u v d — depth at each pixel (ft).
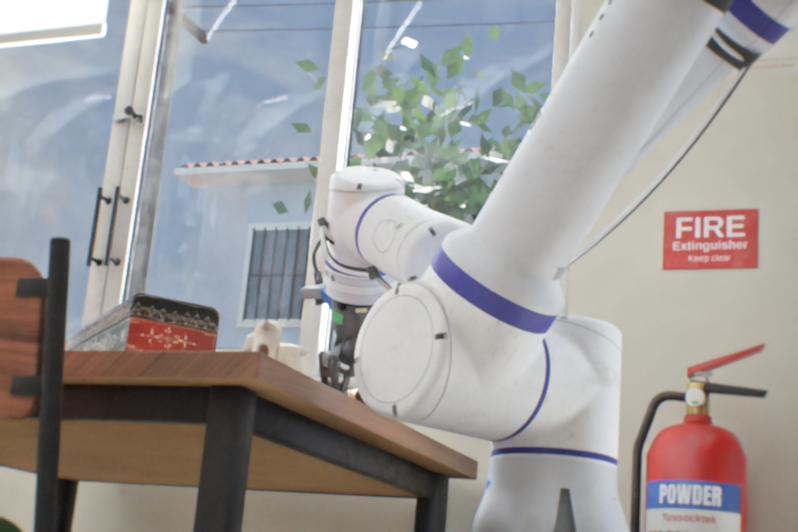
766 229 6.701
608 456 5.087
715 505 5.893
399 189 5.497
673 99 4.919
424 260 5.114
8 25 8.861
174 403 4.640
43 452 4.241
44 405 4.260
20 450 6.077
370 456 5.728
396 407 4.720
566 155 4.506
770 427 6.414
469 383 4.675
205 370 4.462
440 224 5.117
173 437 5.098
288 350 5.238
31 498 7.881
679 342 6.700
